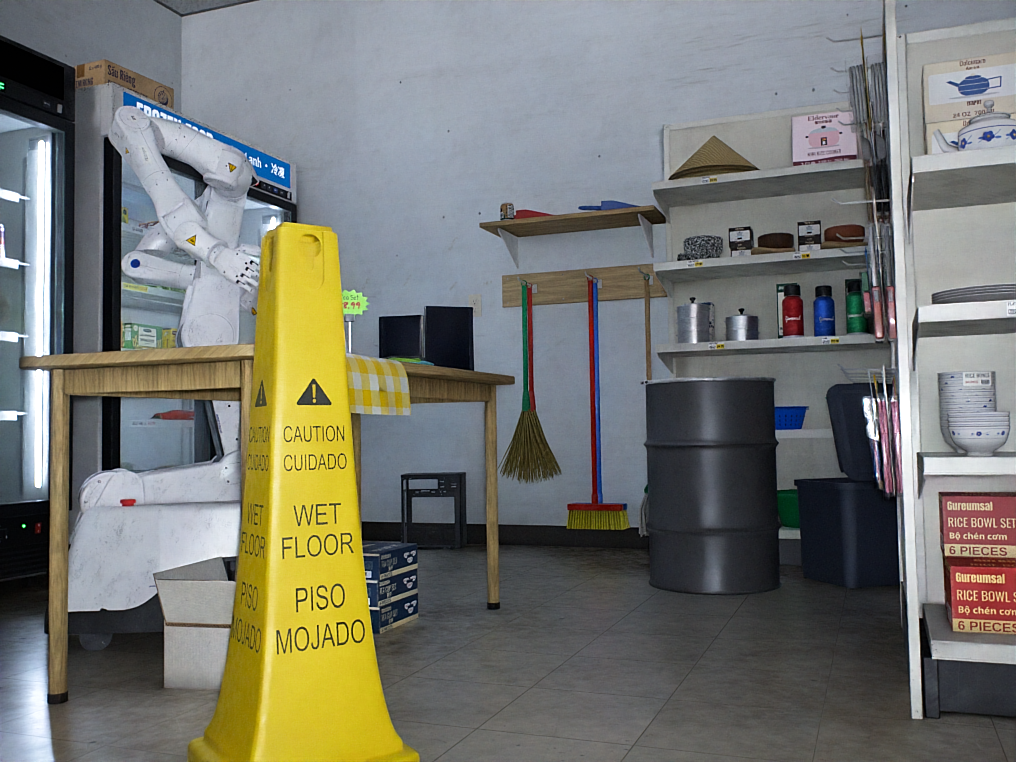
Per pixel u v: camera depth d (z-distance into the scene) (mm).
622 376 4517
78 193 3930
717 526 3207
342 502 1575
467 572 3799
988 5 4010
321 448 1566
